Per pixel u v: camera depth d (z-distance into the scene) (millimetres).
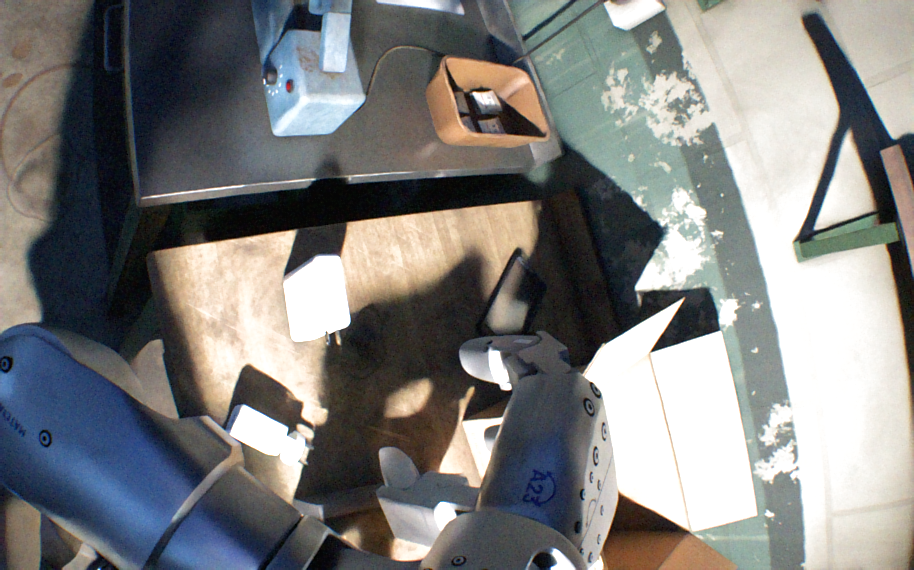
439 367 733
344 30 590
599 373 609
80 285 1129
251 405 562
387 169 761
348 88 618
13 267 1014
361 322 676
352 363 654
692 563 668
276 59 613
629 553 737
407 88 824
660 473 756
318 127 662
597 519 205
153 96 564
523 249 894
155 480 142
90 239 1169
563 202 944
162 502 140
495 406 750
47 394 142
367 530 604
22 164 1067
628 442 792
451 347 753
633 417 779
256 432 522
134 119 544
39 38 1128
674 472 737
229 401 547
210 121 607
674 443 733
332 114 638
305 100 583
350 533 590
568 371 238
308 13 661
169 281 537
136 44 558
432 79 819
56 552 451
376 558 171
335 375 636
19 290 1015
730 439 695
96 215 1191
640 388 763
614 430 809
